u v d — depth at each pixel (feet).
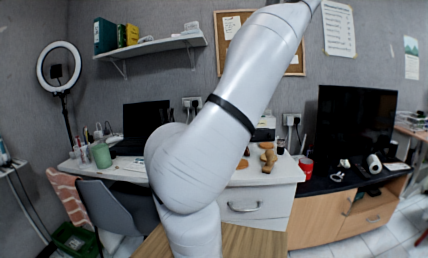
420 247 1.236
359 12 2.349
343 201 2.133
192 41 2.638
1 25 1.302
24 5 1.675
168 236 0.657
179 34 2.756
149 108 2.961
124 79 3.393
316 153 2.795
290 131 3.293
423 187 2.470
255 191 1.734
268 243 1.091
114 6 2.937
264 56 0.558
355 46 2.613
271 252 1.002
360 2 2.261
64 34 3.122
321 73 2.915
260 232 1.216
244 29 0.618
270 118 2.430
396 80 2.591
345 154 3.010
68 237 2.820
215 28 2.884
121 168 1.945
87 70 3.436
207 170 0.498
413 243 1.442
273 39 0.568
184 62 3.183
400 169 1.930
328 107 2.540
